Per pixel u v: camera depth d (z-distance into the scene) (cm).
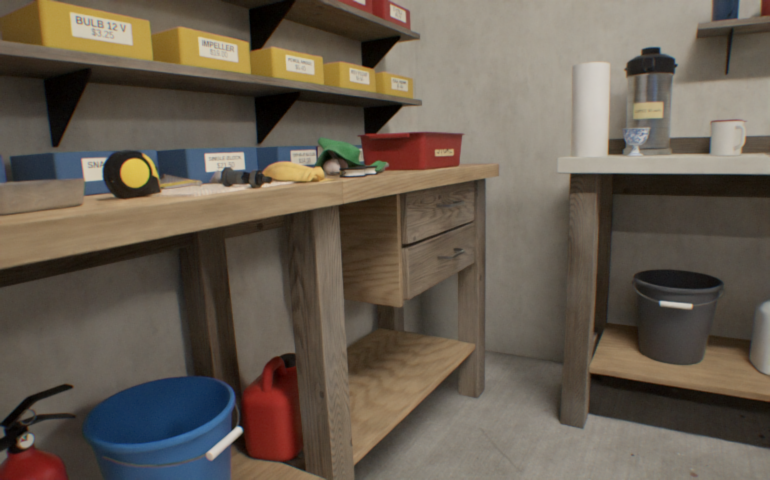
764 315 144.5
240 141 137.1
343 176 105.8
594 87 146.2
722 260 176.0
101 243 55.3
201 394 103.9
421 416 174.3
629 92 163.4
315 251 96.7
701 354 155.3
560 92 193.9
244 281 142.1
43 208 57.5
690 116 172.9
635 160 135.7
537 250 210.3
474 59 208.5
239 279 140.4
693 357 154.1
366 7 152.1
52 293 96.2
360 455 117.1
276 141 149.5
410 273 133.6
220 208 70.2
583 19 184.5
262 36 134.1
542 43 193.7
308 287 99.3
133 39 88.0
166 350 120.6
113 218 56.4
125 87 106.6
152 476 81.2
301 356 103.8
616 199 190.8
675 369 152.2
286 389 113.7
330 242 100.0
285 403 110.8
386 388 149.0
